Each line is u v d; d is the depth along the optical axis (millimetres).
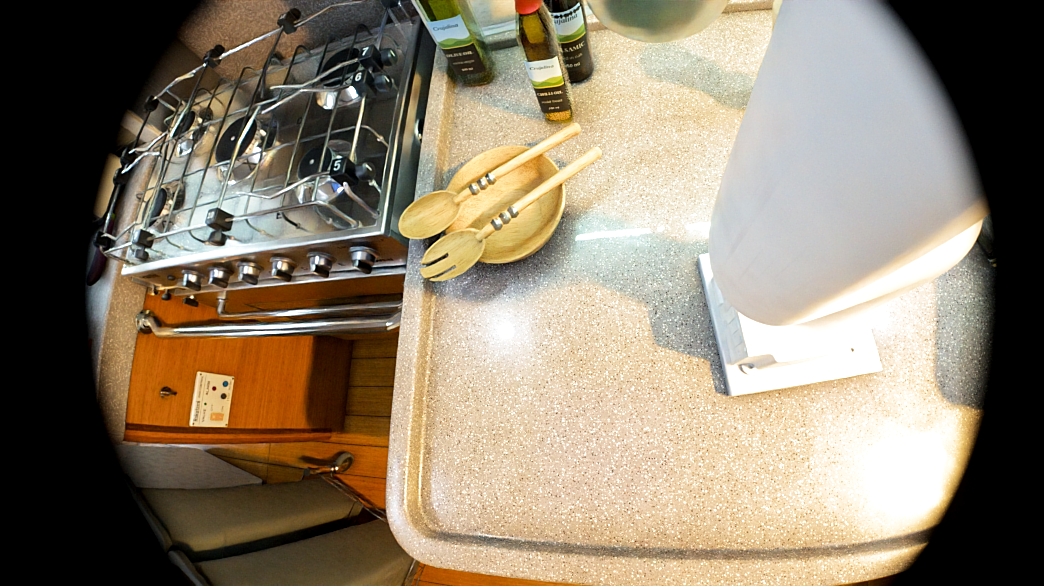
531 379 502
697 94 559
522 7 422
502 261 499
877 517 367
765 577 357
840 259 109
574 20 508
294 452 1587
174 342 935
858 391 408
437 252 516
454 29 551
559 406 484
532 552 418
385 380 1576
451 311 555
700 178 522
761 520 398
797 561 354
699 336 468
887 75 61
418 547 446
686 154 537
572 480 457
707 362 458
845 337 346
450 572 1312
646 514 428
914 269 183
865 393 406
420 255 558
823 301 140
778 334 362
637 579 385
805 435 410
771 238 133
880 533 361
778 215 122
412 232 531
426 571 1330
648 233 518
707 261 472
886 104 65
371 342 1641
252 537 889
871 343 402
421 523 472
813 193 100
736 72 555
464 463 492
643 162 549
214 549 772
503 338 526
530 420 488
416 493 490
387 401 1549
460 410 512
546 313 521
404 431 491
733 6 576
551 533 445
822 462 398
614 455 454
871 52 62
